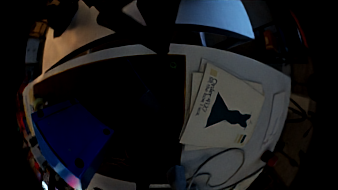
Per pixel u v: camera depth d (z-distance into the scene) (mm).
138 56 136
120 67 129
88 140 99
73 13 160
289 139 926
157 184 196
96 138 112
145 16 66
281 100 171
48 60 195
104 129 136
